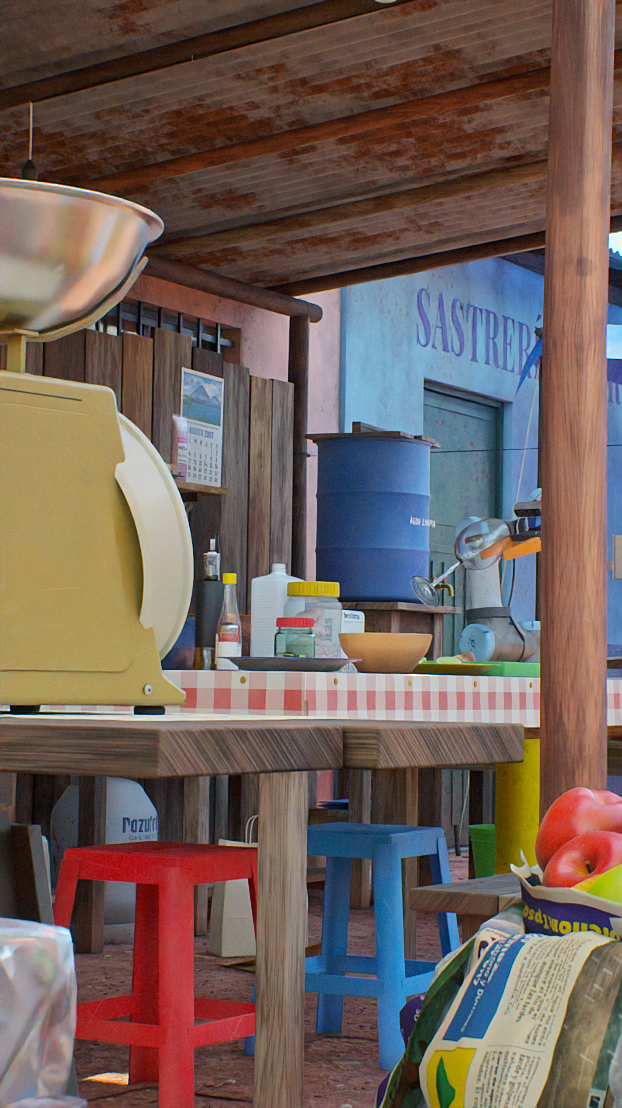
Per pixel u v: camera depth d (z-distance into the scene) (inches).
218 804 296.27
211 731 46.87
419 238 299.40
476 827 287.40
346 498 290.88
